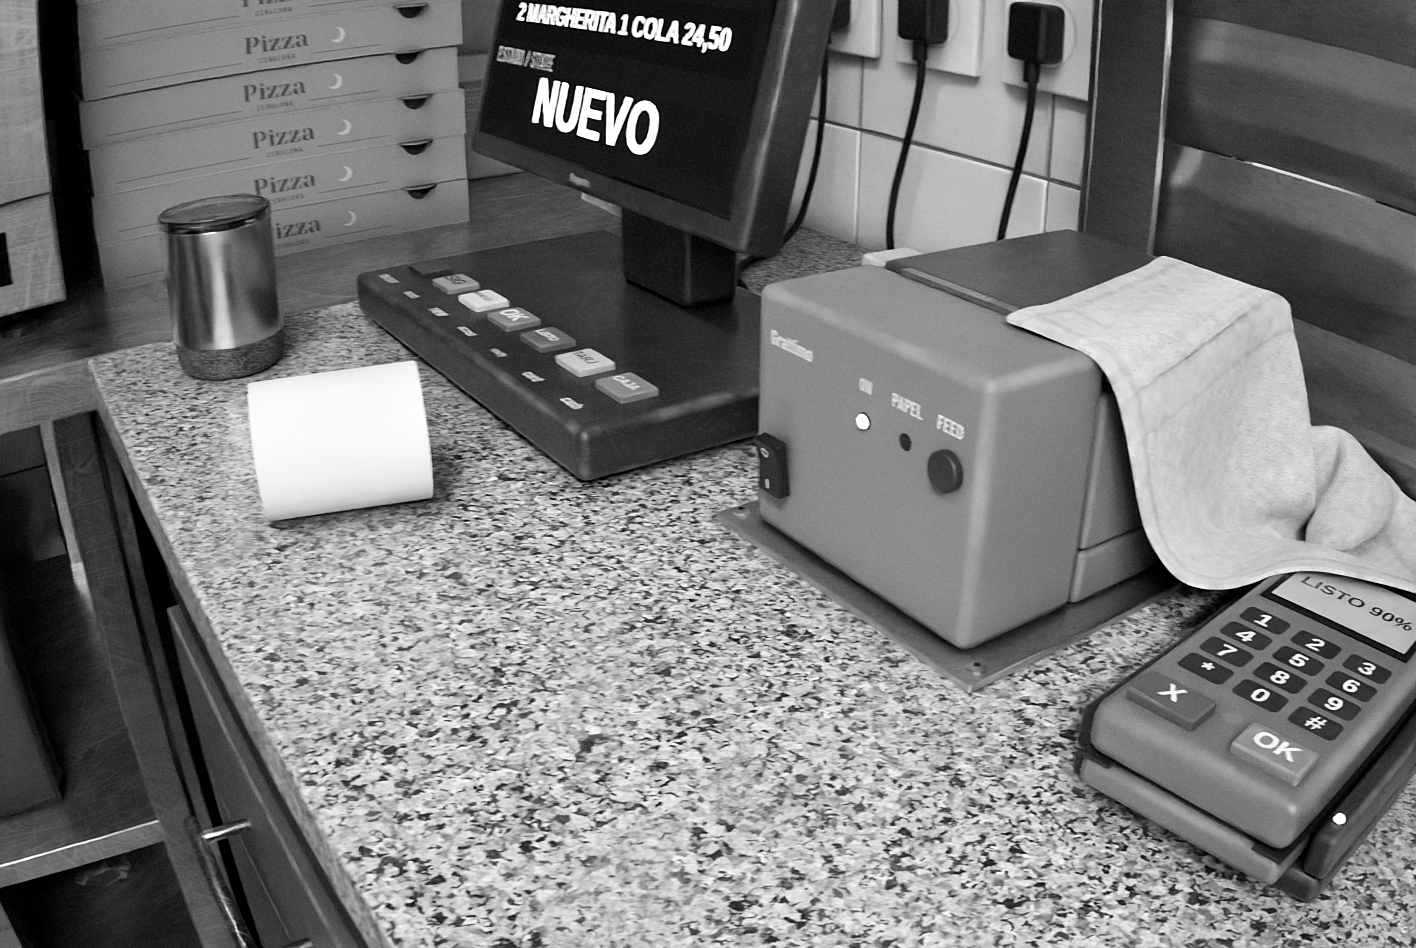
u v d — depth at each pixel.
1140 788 0.375
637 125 0.679
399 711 0.452
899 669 0.478
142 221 0.936
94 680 1.163
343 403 0.560
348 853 0.381
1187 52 0.638
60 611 1.278
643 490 0.617
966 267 0.556
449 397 0.726
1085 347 0.457
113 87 0.879
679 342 0.709
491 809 0.404
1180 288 0.529
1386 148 0.547
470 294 0.780
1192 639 0.411
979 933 0.351
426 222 1.080
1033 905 0.361
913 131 0.907
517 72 0.794
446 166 1.070
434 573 0.543
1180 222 0.667
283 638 0.494
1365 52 0.545
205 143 0.942
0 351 0.818
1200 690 0.383
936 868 0.378
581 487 0.620
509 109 0.802
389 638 0.496
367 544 0.566
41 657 1.194
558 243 0.901
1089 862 0.377
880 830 0.395
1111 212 0.694
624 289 0.799
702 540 0.571
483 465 0.643
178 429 0.686
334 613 0.512
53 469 1.321
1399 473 0.563
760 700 0.461
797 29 0.579
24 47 0.728
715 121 0.621
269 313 0.756
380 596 0.525
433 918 0.357
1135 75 0.651
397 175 1.047
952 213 0.928
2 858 0.912
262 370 0.767
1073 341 0.461
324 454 0.554
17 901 1.246
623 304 0.772
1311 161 0.593
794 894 0.369
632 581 0.539
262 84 0.952
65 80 1.002
